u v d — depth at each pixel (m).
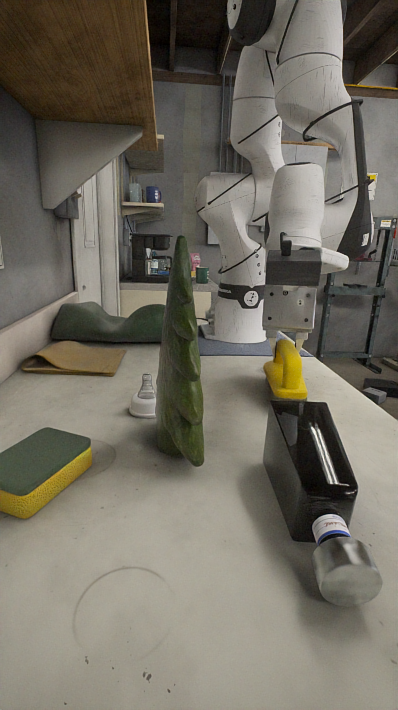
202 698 0.194
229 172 3.364
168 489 0.358
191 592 0.253
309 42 0.561
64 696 0.193
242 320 0.889
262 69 0.717
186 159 3.301
